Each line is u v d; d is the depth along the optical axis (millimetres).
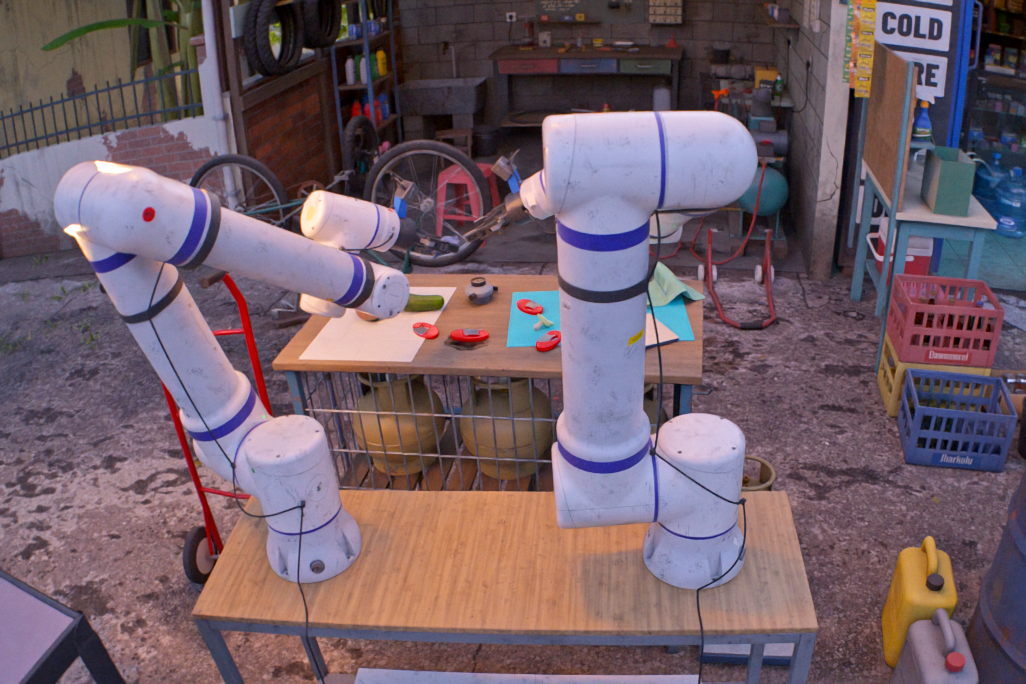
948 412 3010
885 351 3587
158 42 5711
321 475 1483
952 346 3247
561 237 1125
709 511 1465
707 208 1128
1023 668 1946
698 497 1445
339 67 5810
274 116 4928
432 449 2338
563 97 7261
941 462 3140
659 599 1528
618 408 1300
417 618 1484
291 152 5249
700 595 1536
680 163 1026
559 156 1008
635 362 1260
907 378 3250
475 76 7195
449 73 7190
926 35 3801
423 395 2254
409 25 6929
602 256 1108
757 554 1626
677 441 1448
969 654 2003
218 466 1533
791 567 1594
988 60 5373
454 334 2003
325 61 5371
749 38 6789
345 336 2028
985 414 2986
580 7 6738
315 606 1502
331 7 5067
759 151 4517
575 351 1236
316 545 1533
